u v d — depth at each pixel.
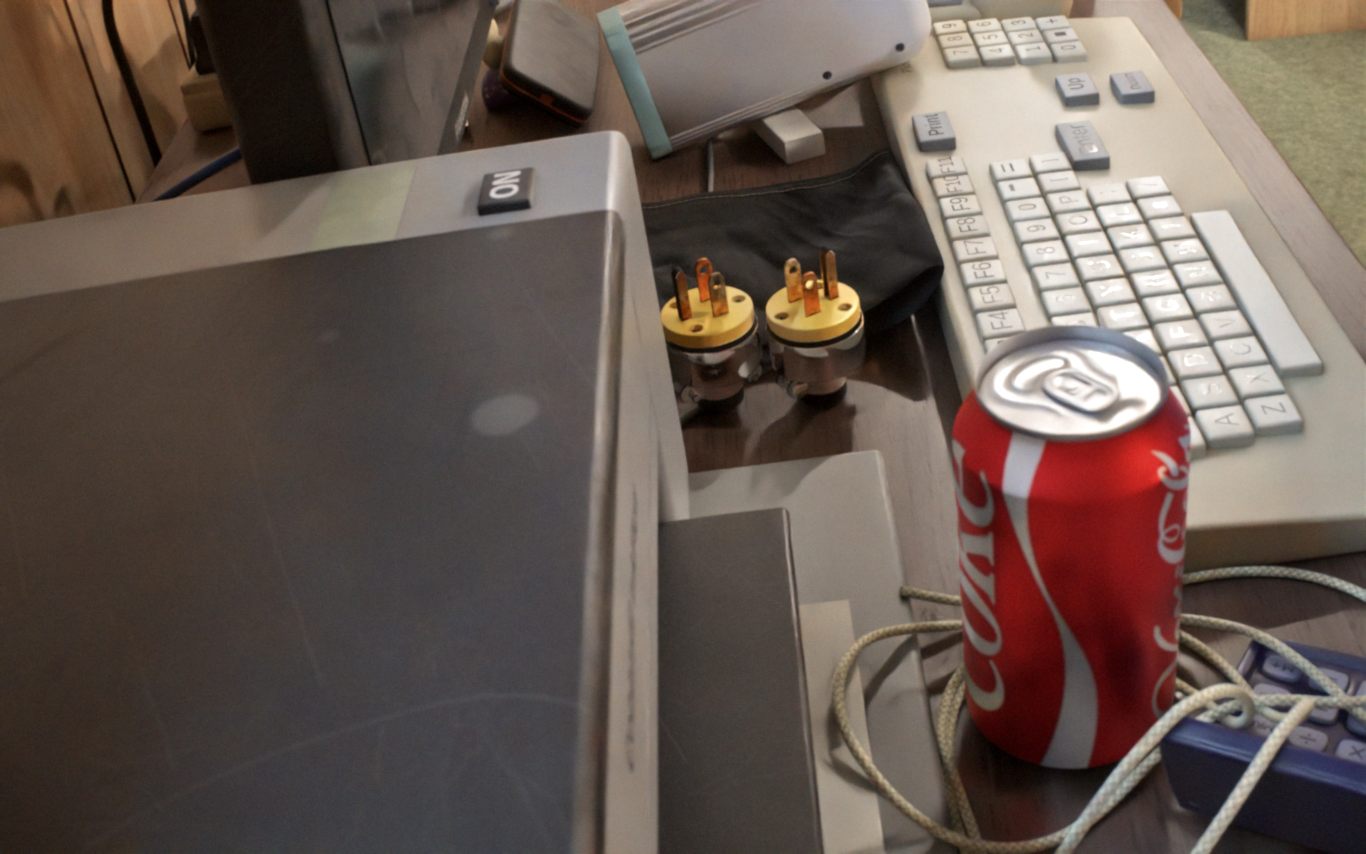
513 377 0.350
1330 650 0.453
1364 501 0.493
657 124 0.782
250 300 0.399
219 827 0.251
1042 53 0.793
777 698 0.410
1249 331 0.569
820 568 0.514
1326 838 0.384
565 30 0.906
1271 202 0.687
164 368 0.377
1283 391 0.538
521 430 0.333
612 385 0.346
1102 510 0.379
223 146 0.914
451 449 0.331
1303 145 2.280
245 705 0.275
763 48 0.768
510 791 0.250
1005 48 0.800
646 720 0.343
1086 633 0.403
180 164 0.902
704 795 0.387
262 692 0.277
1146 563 0.394
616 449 0.335
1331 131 2.304
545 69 0.847
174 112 1.131
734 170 0.785
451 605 0.289
